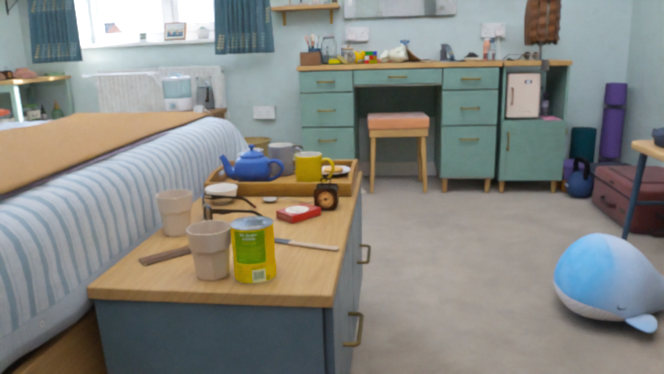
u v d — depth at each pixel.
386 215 2.682
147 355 0.940
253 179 1.471
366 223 2.570
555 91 2.980
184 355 0.929
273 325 0.889
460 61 2.812
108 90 3.500
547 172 2.908
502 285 1.852
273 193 1.437
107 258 1.025
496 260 2.071
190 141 1.526
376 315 1.677
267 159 1.499
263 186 1.435
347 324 1.170
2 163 1.046
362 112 3.404
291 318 0.881
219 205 1.374
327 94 2.946
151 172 1.233
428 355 1.445
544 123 2.840
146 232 1.191
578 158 2.851
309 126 3.008
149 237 1.147
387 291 1.841
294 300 0.860
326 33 3.322
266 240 0.890
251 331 0.898
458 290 1.828
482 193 3.021
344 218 1.234
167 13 3.588
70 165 1.058
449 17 3.205
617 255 1.476
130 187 1.133
